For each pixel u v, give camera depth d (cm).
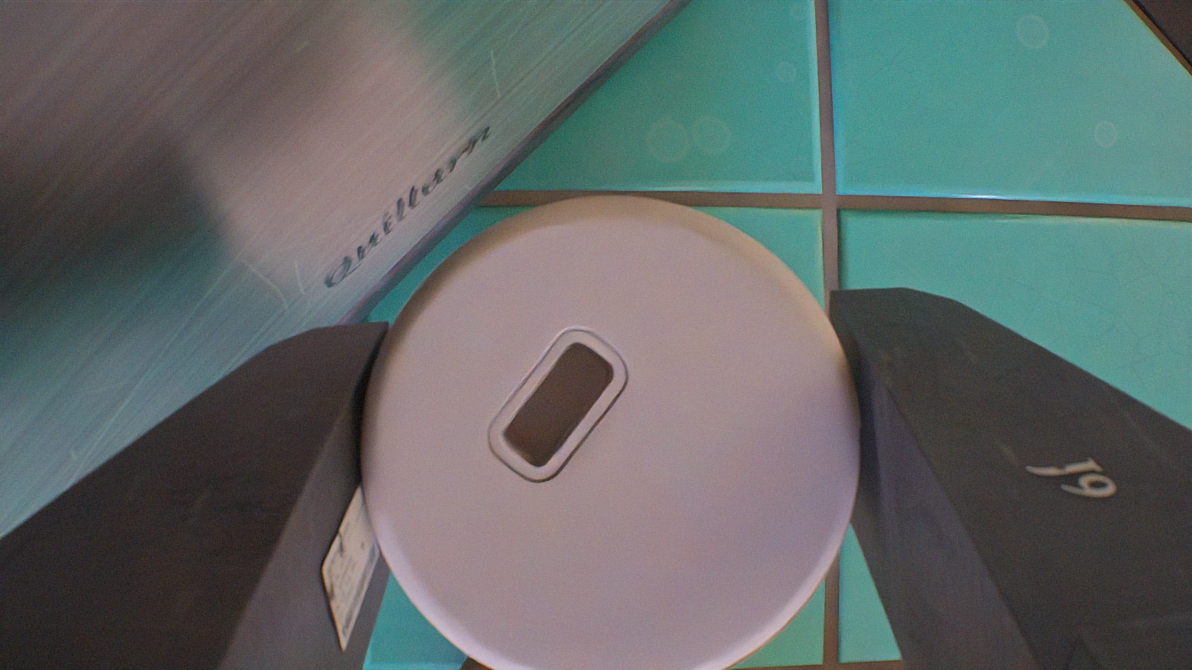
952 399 9.2
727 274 10.4
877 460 10.1
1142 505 7.3
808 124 22.0
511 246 10.3
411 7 9.5
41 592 7.3
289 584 8.0
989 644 6.8
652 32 19.9
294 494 8.5
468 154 15.9
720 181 21.9
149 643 6.7
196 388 13.9
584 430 10.2
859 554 21.6
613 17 16.3
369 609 10.3
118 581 7.4
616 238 10.4
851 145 22.0
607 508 10.2
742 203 22.0
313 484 8.9
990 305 22.0
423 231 18.0
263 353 11.6
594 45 16.9
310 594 8.5
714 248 10.4
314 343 11.8
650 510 10.2
